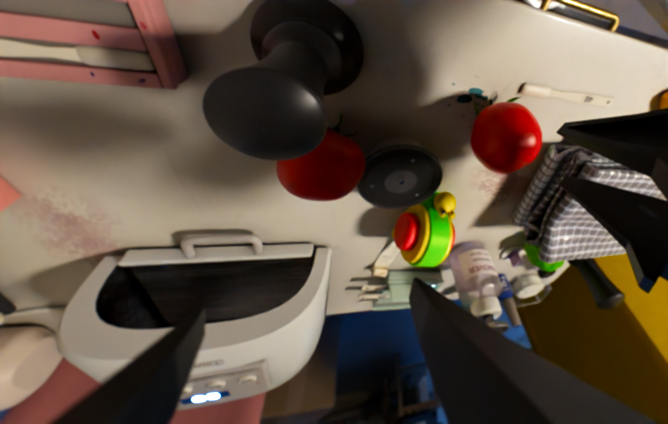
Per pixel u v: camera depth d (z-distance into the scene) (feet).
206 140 0.683
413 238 0.872
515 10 0.655
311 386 5.710
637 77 0.876
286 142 0.343
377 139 0.797
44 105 0.559
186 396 0.816
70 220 0.735
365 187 0.755
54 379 1.829
